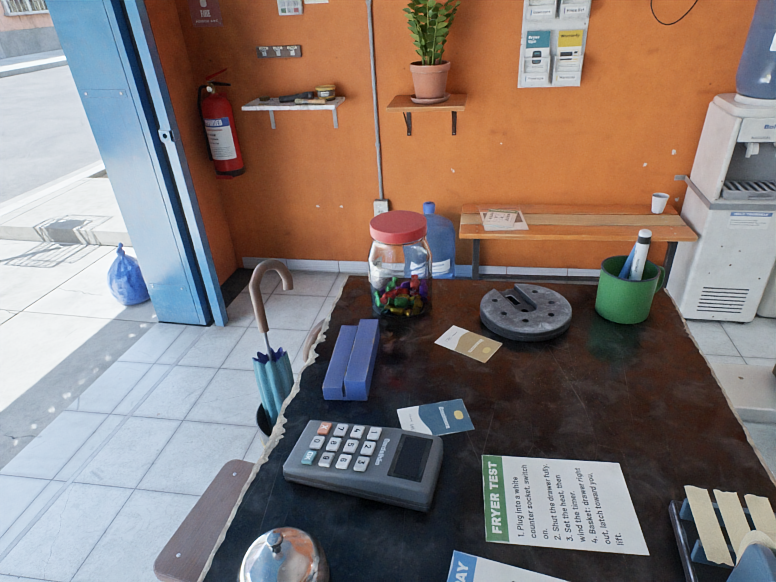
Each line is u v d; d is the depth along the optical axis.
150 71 1.988
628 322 0.785
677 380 0.678
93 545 1.609
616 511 0.519
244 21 2.411
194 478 1.804
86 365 2.389
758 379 0.881
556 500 0.533
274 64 2.488
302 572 0.439
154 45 1.975
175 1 2.418
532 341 0.760
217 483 1.229
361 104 2.515
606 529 0.504
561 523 0.511
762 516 0.466
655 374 0.690
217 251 2.905
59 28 1.979
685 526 0.487
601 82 2.294
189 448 1.922
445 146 2.552
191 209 2.276
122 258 2.749
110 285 2.752
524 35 2.246
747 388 0.864
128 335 2.580
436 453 0.553
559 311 0.791
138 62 2.032
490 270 2.858
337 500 0.547
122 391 2.218
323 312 2.667
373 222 0.794
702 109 2.285
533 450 0.591
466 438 0.611
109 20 1.921
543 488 0.546
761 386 0.866
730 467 0.560
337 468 0.547
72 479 1.830
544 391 0.672
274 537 0.437
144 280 2.796
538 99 2.372
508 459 0.580
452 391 0.681
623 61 2.239
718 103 2.134
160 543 1.601
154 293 2.583
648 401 0.648
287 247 3.011
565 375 0.697
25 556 1.593
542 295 0.833
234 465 1.272
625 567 0.473
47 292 3.000
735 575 0.397
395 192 2.721
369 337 0.736
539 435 0.609
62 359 2.438
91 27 1.950
